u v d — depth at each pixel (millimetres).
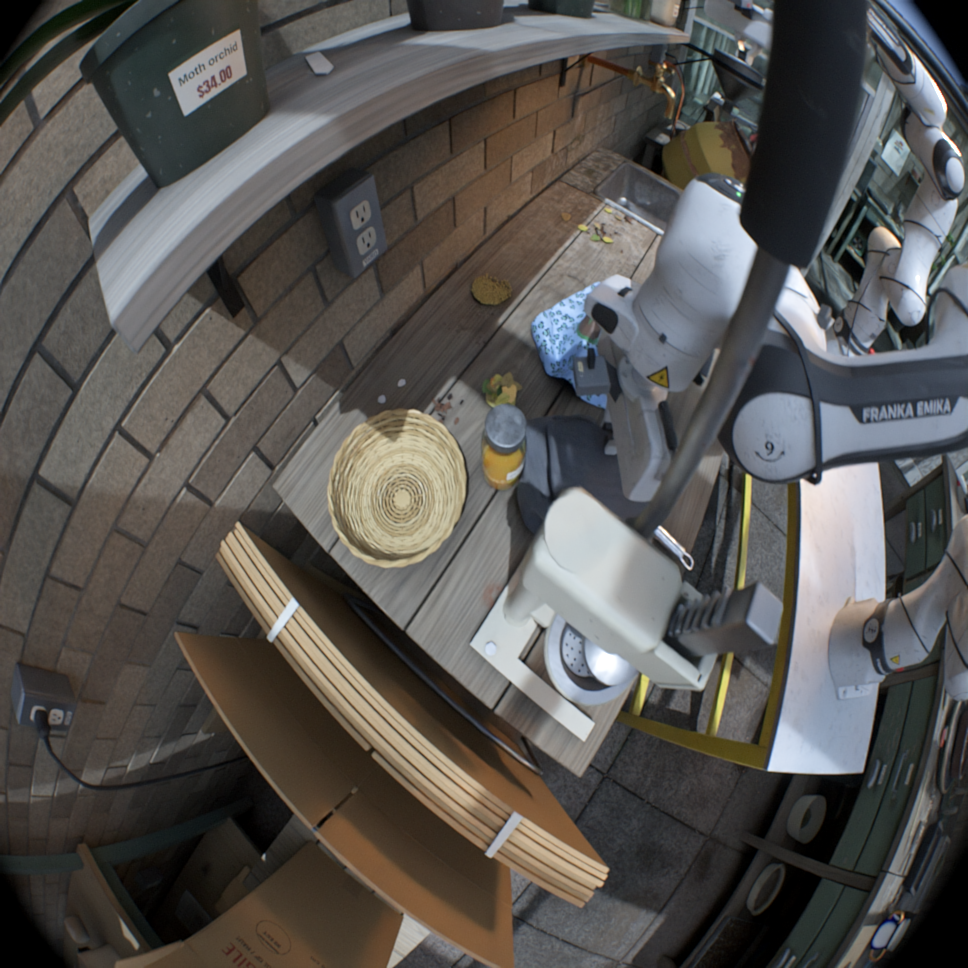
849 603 459
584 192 856
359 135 151
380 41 210
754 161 58
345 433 594
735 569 1326
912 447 114
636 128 1256
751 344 94
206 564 527
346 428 598
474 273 723
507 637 468
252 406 490
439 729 452
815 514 539
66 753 248
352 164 416
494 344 654
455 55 170
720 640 134
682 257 237
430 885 345
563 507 188
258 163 119
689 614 158
